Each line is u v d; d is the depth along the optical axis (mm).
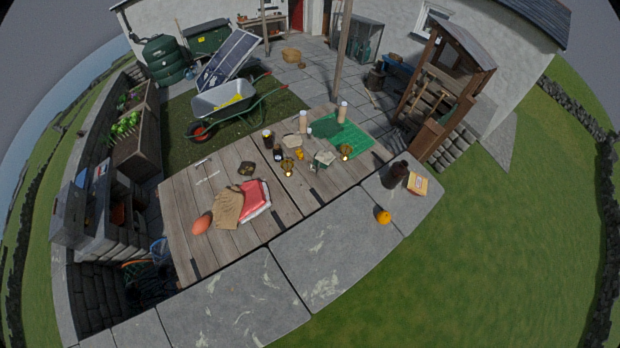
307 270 748
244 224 872
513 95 1626
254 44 2057
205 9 2840
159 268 1104
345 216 891
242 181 1003
